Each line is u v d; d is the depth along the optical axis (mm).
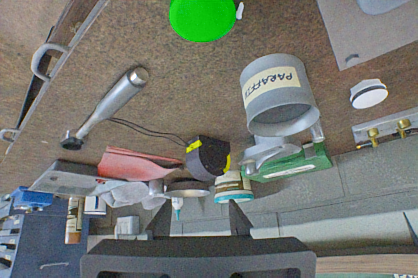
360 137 403
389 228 439
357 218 486
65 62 189
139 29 166
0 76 1287
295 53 204
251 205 683
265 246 92
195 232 796
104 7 144
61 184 640
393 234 431
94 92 238
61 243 984
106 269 80
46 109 258
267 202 652
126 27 163
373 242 451
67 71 201
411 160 442
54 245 957
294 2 150
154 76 224
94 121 272
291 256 84
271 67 201
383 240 440
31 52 1138
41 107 253
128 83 202
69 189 666
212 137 387
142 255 82
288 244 93
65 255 981
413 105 313
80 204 905
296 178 614
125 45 181
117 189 652
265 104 193
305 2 150
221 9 143
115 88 216
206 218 785
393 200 447
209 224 766
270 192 654
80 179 592
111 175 510
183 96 264
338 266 384
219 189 605
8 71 1254
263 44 192
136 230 999
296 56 208
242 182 598
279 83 191
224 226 725
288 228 590
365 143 479
